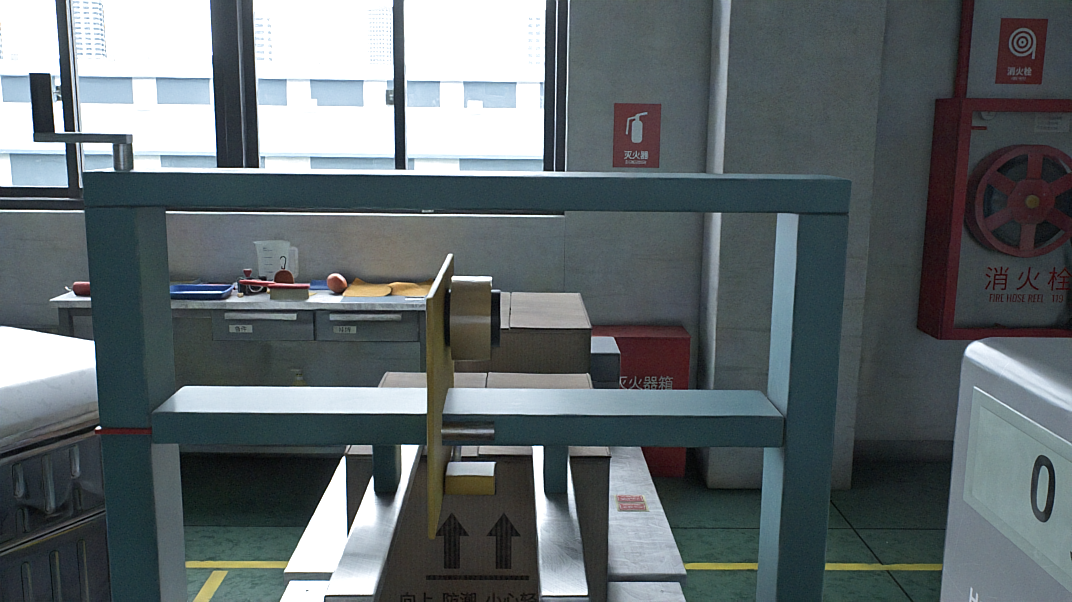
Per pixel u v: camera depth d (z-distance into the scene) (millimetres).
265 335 3995
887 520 3915
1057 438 389
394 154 4387
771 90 3922
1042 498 399
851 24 3881
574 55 4239
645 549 2059
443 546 1498
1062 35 4257
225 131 4357
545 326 2085
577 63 4245
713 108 4168
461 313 1199
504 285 4416
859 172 3987
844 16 3875
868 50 3900
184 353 4449
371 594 978
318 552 2027
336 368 4473
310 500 4048
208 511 3924
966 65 4192
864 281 4068
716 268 4076
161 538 1242
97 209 1149
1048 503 394
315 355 4460
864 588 3345
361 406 1218
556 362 2086
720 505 4047
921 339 4492
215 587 3296
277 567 3446
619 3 4203
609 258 4402
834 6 3867
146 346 1186
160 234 1230
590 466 1479
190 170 1180
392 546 1116
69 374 2204
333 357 4463
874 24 3882
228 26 4262
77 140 1174
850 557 3580
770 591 1279
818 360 1196
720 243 4031
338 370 4475
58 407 2130
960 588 473
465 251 4385
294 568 1954
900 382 4528
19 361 2265
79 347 2406
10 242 4345
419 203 1154
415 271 4398
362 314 3952
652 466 4346
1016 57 4270
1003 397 433
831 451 1218
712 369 4142
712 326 4150
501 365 2086
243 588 3293
